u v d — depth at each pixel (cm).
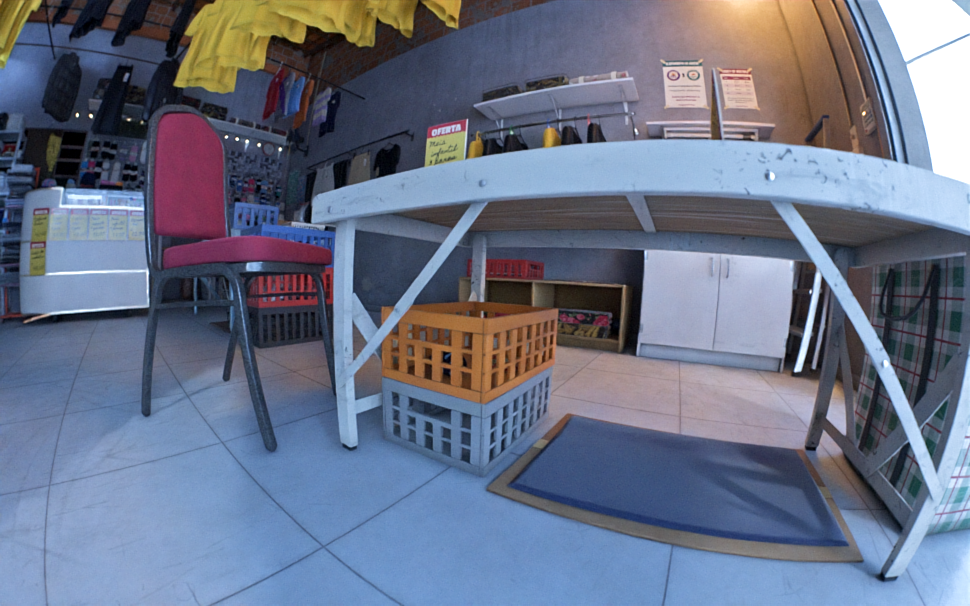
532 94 217.9
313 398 96.8
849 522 34.4
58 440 33.3
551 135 194.8
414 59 306.9
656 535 44.0
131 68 145.5
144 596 17.8
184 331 172.4
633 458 69.3
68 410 45.8
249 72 340.0
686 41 181.7
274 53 363.0
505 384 68.7
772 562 32.9
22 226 93.5
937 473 16.6
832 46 91.0
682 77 188.7
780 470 56.2
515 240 105.8
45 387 49.1
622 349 201.4
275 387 101.5
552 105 232.4
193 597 22.0
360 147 337.1
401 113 318.1
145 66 204.5
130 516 28.8
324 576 33.5
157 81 149.7
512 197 42.4
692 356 173.0
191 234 73.4
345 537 42.0
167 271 56.2
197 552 29.4
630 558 40.4
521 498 55.9
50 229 117.0
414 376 70.0
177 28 108.3
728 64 170.1
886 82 58.4
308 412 85.9
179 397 77.7
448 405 66.0
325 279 184.6
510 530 48.0
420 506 52.6
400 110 318.7
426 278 52.3
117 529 24.7
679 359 176.7
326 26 118.1
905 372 36.8
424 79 301.0
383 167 317.8
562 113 236.7
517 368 82.7
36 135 103.1
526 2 239.0
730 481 55.8
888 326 44.7
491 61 262.3
